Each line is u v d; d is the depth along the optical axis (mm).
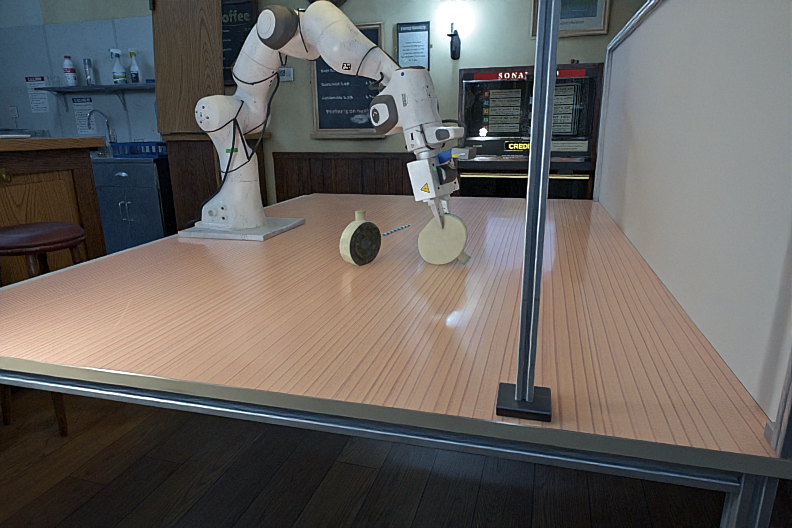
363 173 3857
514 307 919
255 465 1754
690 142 918
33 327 853
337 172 3916
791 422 489
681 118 986
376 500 1584
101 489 1648
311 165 3963
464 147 1107
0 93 4650
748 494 528
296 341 785
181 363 716
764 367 585
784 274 552
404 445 1854
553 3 474
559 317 869
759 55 651
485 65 3412
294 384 654
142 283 1087
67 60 4196
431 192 1114
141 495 1618
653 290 1003
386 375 675
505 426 568
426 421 592
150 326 851
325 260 1255
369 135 3679
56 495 1624
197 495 1615
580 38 3211
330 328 833
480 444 597
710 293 771
